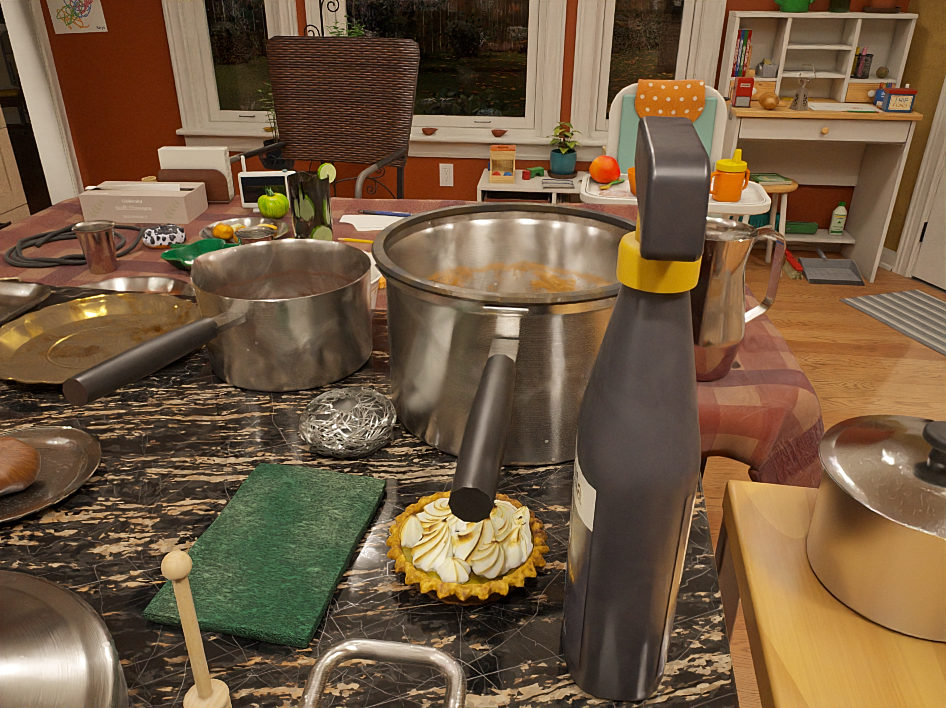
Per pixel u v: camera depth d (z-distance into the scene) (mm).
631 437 315
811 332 2931
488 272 705
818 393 2503
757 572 518
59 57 3802
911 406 2431
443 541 442
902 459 473
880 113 3071
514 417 536
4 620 379
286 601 428
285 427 608
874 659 452
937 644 463
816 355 2754
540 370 519
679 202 274
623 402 317
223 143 3898
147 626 422
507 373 453
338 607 436
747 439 935
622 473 317
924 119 3290
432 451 578
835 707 422
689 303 319
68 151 3972
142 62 3768
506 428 407
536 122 3716
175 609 423
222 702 349
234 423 613
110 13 3677
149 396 651
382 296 1280
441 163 3835
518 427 540
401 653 307
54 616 393
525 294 487
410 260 646
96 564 466
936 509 437
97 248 1338
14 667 351
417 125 3809
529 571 436
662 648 366
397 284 536
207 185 1751
